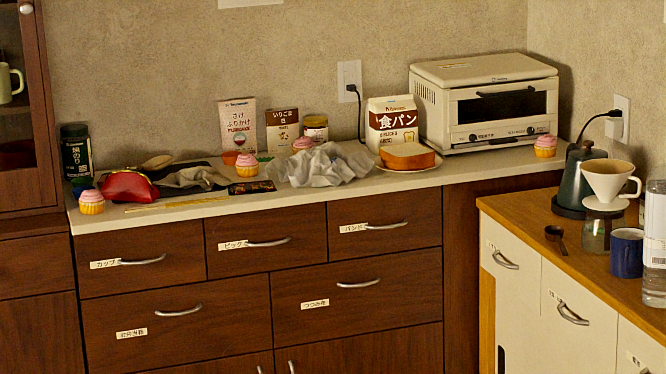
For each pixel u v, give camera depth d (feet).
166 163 10.335
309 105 10.934
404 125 10.543
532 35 11.275
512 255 9.436
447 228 10.164
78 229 9.154
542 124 10.593
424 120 10.713
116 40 10.238
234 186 9.810
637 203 9.615
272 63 10.712
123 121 10.463
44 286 9.255
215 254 9.601
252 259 9.711
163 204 9.494
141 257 9.422
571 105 10.702
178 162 10.639
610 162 8.670
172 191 9.816
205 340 9.798
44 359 9.430
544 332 9.326
